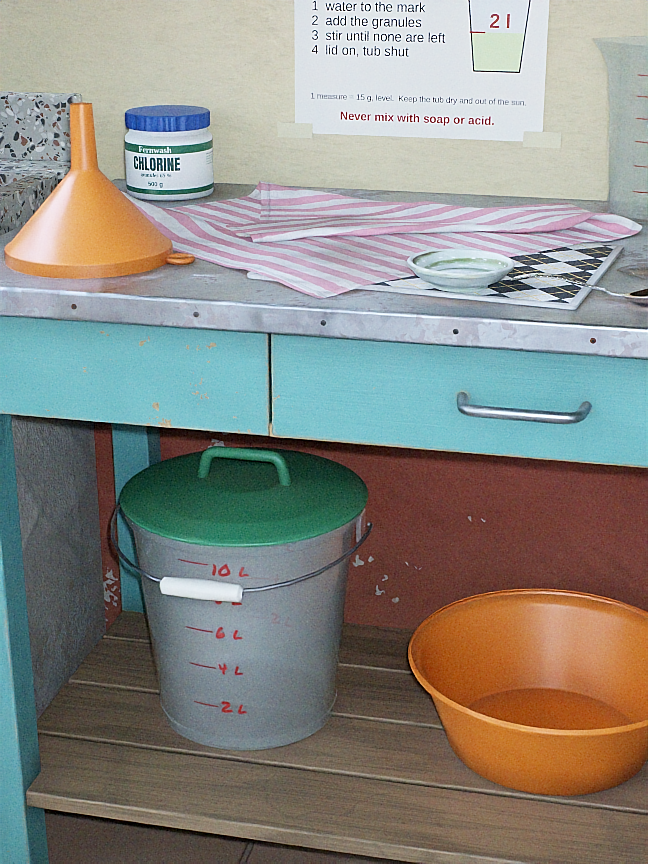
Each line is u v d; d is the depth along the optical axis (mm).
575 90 1653
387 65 1688
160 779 1578
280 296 1271
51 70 1788
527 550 1869
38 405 1381
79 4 1750
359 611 1957
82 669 1803
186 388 1339
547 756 1500
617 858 1447
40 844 1607
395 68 1687
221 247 1445
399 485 1878
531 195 1707
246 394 1327
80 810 1546
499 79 1664
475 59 1662
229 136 1766
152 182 1664
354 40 1686
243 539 1501
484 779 1579
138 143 1656
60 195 1361
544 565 1871
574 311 1227
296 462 1681
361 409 1302
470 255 1321
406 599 1934
